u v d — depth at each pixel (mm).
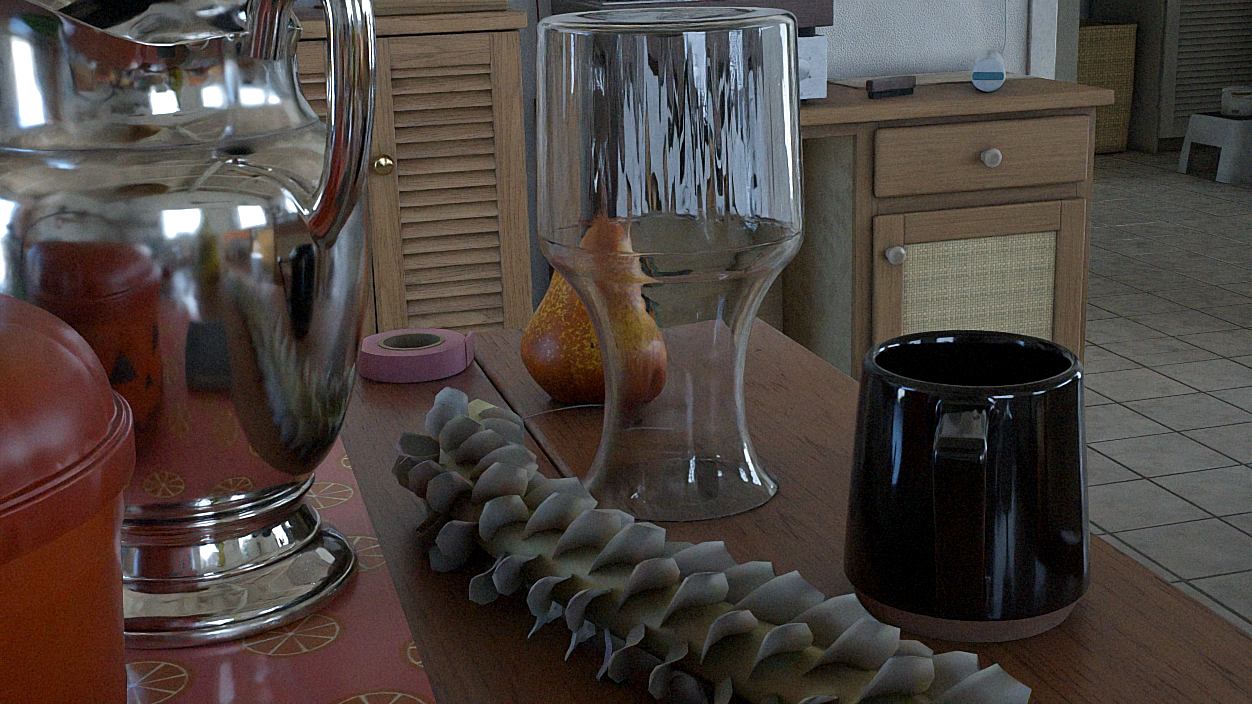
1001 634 526
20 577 360
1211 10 6335
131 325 496
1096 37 6309
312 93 2491
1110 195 5552
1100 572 582
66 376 384
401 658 529
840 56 3200
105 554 398
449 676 517
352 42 494
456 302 2642
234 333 508
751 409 787
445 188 2596
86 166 492
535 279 3136
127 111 498
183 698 506
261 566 558
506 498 553
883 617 544
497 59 2555
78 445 378
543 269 3136
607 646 517
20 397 365
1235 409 3176
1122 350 3620
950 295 2924
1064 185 2948
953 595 515
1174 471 2841
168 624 540
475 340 933
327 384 547
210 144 505
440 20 2504
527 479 573
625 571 517
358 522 651
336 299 537
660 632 493
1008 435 508
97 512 380
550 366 779
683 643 484
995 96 2841
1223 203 5343
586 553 533
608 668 488
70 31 491
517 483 576
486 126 2586
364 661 527
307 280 521
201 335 503
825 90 2792
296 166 517
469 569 602
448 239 2614
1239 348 3608
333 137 504
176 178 493
